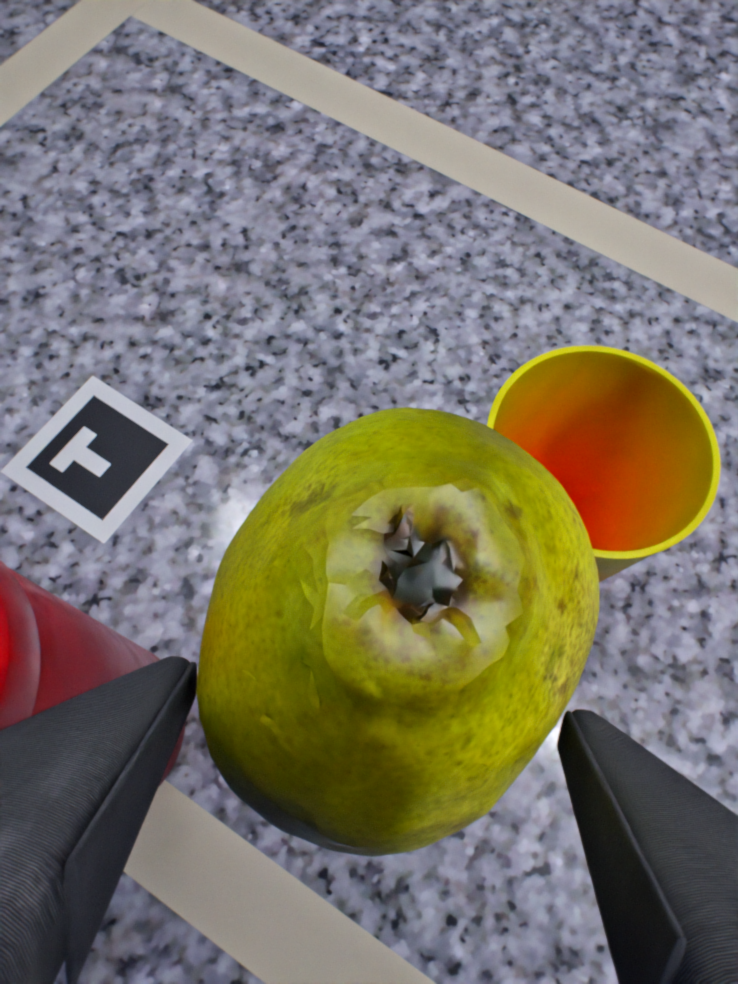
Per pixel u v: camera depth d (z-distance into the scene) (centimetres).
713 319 41.3
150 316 39.8
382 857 30.2
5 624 15.0
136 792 8.7
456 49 48.8
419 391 38.7
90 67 46.7
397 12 50.0
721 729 32.7
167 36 48.1
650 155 45.9
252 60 47.6
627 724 32.6
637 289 41.9
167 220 42.3
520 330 40.5
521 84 47.8
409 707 7.7
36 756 8.3
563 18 50.4
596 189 44.6
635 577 35.3
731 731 32.7
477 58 48.6
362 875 29.9
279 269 41.3
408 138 45.5
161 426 37.2
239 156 44.4
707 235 43.6
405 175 44.4
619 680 33.4
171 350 39.0
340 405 38.2
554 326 40.7
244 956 28.6
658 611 34.7
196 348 39.1
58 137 44.4
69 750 8.5
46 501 35.4
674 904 7.6
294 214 42.9
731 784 31.9
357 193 43.7
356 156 44.8
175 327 39.6
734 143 46.6
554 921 29.6
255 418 37.7
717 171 45.6
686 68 49.1
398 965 28.7
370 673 7.6
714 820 8.8
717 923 7.2
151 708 9.8
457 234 42.8
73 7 48.7
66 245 41.3
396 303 40.8
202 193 43.2
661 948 7.2
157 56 47.3
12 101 45.3
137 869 29.6
